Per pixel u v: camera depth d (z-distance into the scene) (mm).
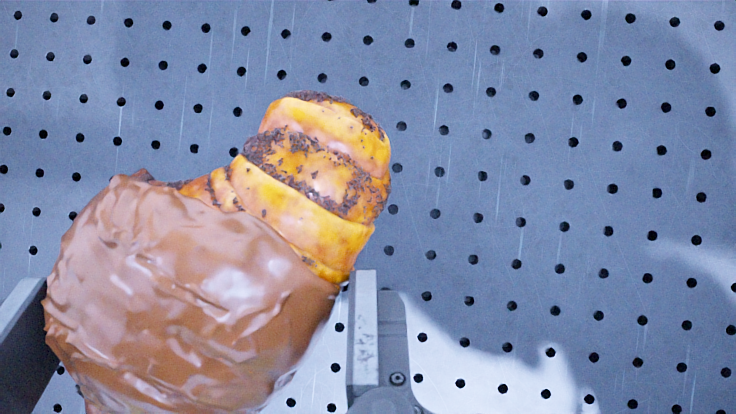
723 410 314
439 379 326
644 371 316
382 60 326
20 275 347
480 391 324
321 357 332
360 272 137
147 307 118
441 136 324
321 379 332
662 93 313
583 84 317
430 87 324
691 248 313
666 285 314
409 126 325
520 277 321
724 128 310
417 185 325
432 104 324
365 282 134
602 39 315
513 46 320
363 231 139
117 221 121
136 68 339
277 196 129
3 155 347
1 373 121
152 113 339
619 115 315
